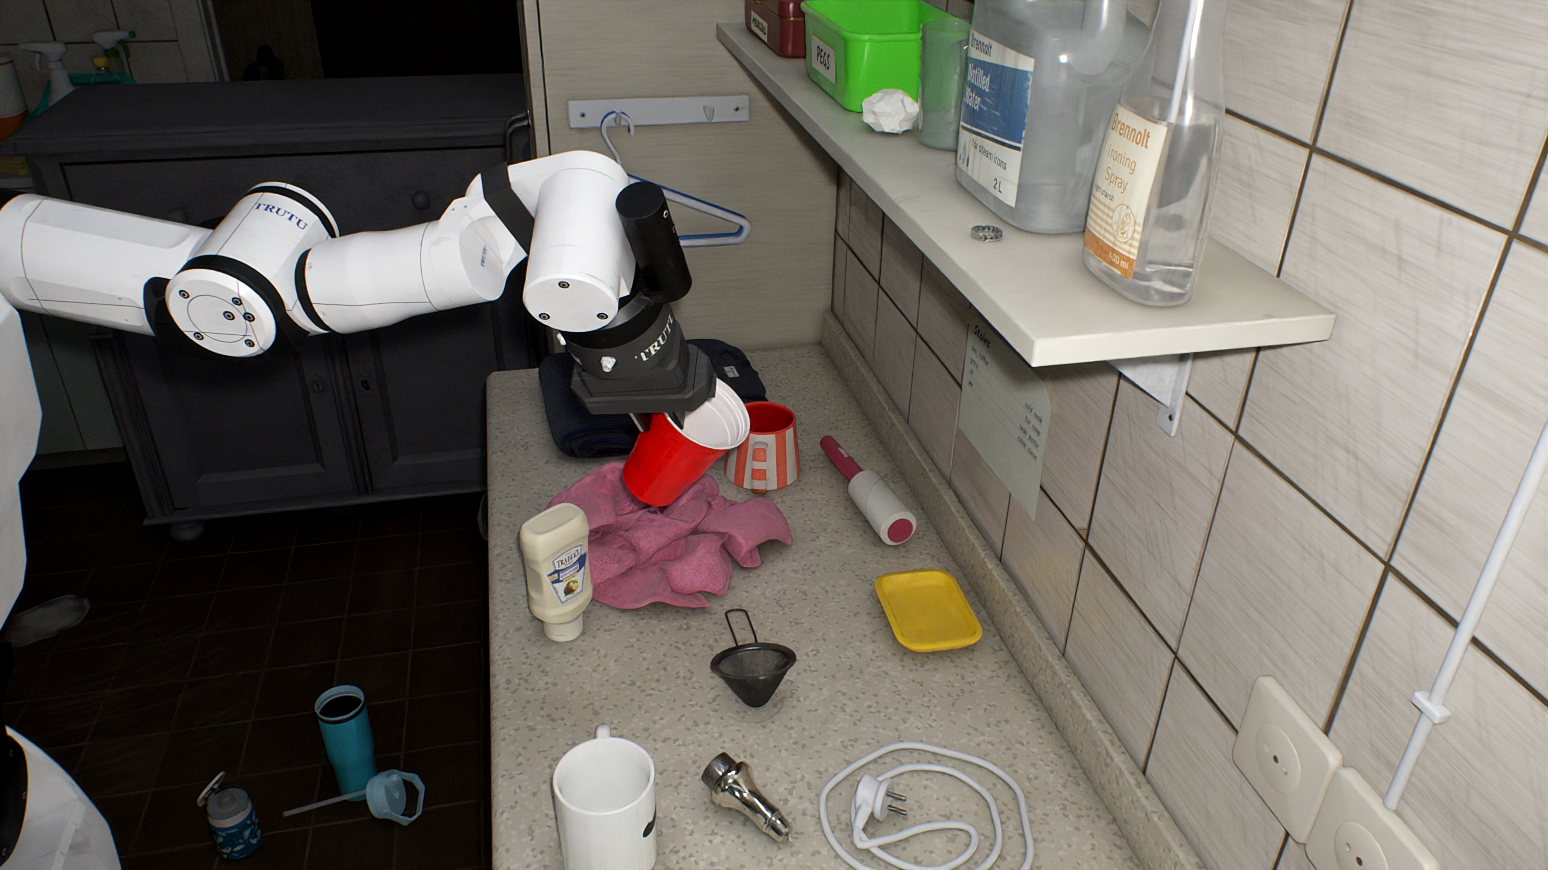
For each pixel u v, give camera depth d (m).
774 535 1.296
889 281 1.500
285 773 2.138
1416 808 0.647
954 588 1.235
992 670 1.145
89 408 2.956
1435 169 0.590
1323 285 0.681
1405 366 0.623
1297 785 0.734
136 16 2.855
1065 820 0.978
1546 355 0.535
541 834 0.954
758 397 1.548
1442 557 0.610
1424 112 0.593
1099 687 1.019
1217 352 0.793
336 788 2.109
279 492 2.754
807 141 1.644
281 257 0.806
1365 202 0.641
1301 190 0.694
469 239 0.793
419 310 0.815
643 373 0.888
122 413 2.539
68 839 0.931
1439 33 0.578
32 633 2.474
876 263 1.545
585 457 1.486
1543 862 0.565
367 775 2.060
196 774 2.132
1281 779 0.748
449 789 2.112
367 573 2.685
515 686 1.111
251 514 2.724
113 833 2.009
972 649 1.172
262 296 0.780
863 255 1.602
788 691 1.112
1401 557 0.639
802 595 1.246
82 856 0.962
